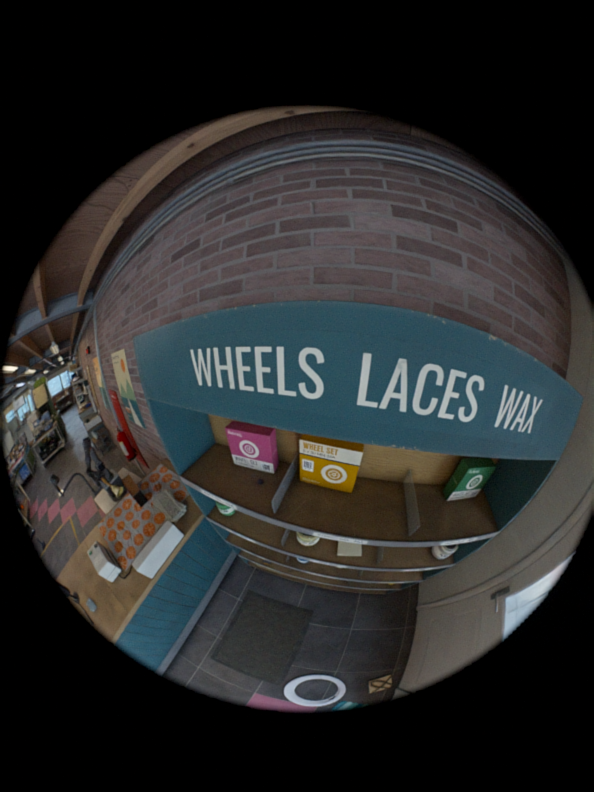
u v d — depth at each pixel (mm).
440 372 185
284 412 280
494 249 152
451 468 496
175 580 514
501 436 179
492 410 173
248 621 658
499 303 241
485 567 345
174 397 357
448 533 348
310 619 733
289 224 329
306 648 450
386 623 592
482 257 196
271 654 364
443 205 151
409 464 541
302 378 246
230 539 867
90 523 770
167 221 336
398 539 379
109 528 460
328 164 164
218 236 379
